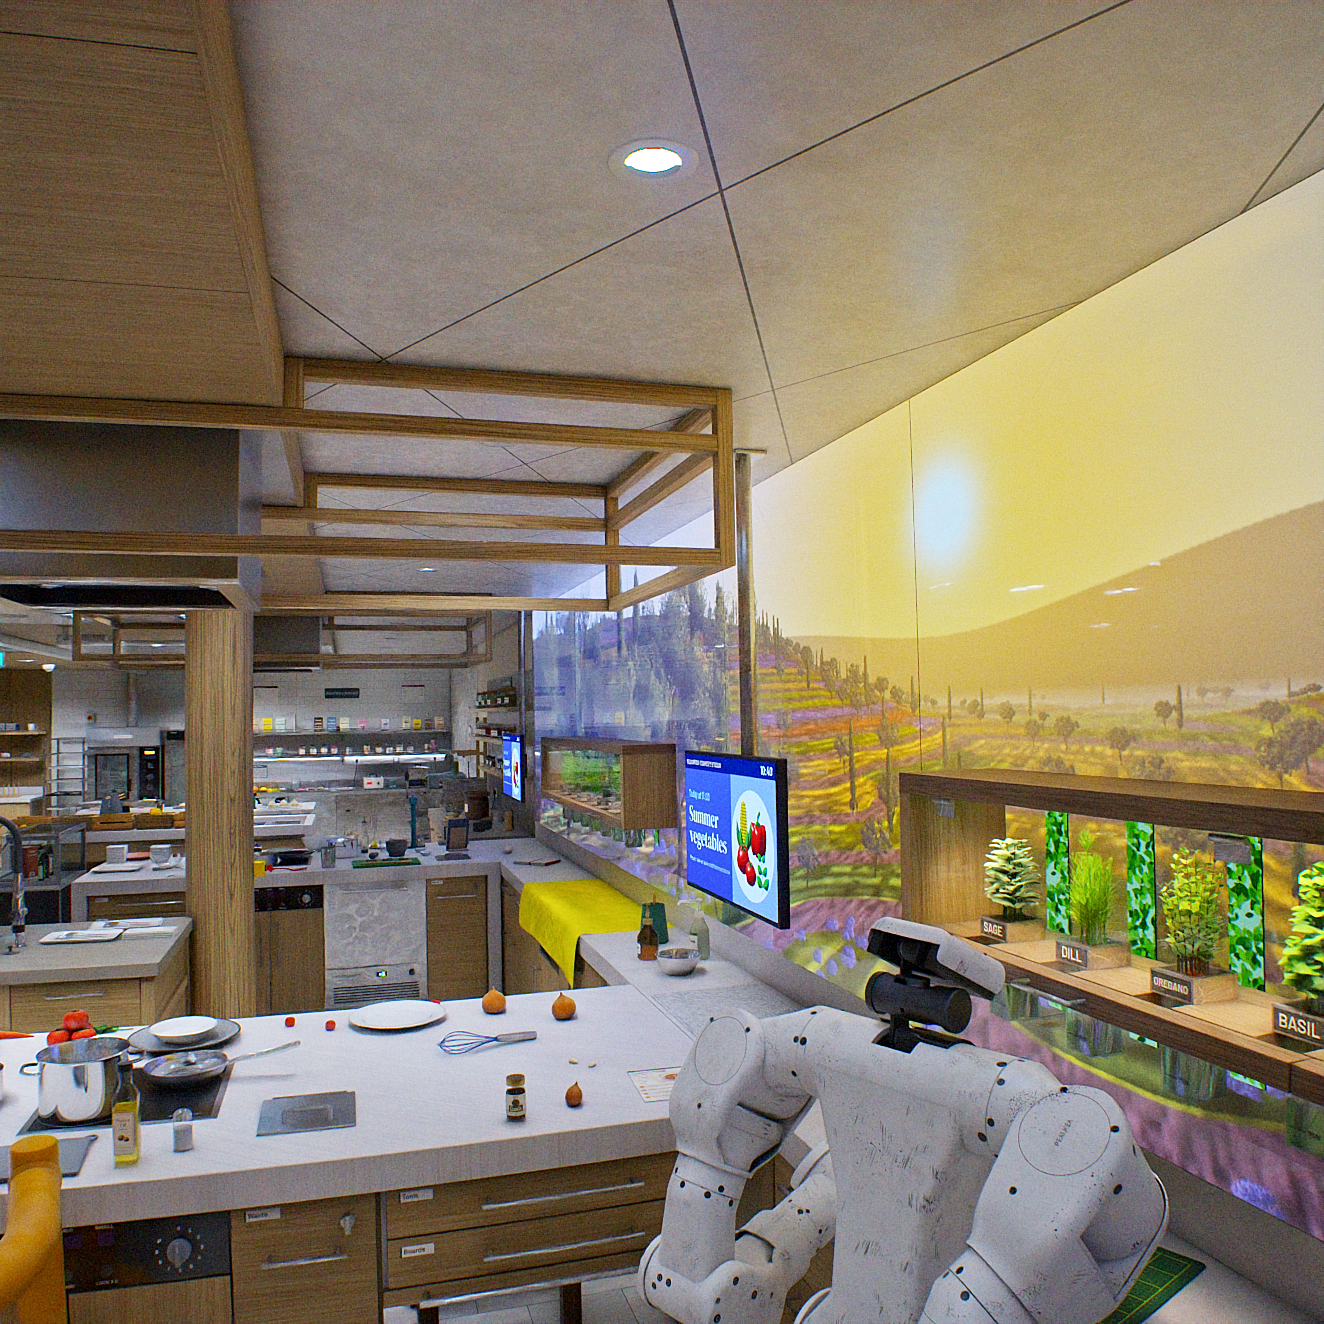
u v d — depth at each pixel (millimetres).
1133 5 1063
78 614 5673
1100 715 1863
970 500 2258
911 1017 1084
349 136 1305
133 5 882
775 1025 1198
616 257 1690
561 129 1305
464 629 7366
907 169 1416
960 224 1583
